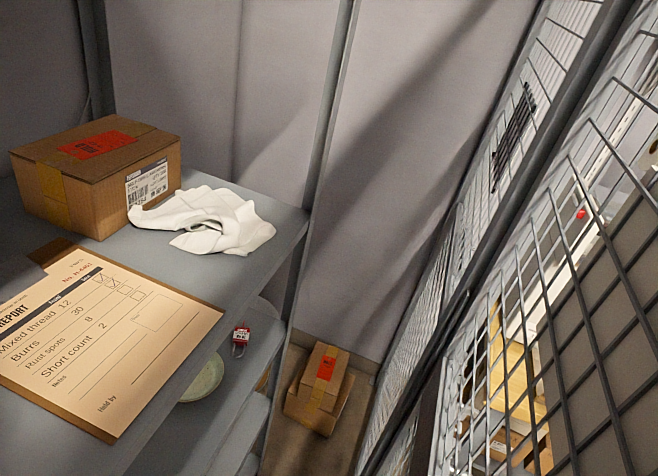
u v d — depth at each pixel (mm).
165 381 507
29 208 704
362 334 1959
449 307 798
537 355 1112
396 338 1818
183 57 1182
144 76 1062
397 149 1449
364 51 1324
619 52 469
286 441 1720
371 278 1774
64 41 819
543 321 440
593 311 346
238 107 1578
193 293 640
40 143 684
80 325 548
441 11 1199
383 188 1543
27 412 450
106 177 652
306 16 1331
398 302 1789
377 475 1064
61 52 821
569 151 537
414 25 1240
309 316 2020
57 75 830
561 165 549
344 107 1438
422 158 1435
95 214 657
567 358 362
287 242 794
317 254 1808
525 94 957
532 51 1123
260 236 789
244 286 674
